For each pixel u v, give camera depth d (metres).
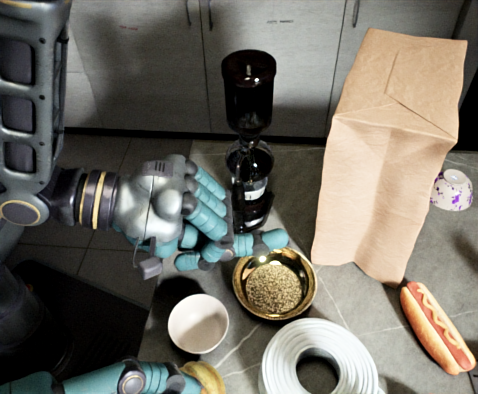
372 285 0.801
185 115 2.286
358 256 0.803
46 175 0.535
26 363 1.240
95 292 1.518
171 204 0.558
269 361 0.661
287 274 0.822
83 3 1.905
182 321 0.748
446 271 0.815
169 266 0.846
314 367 0.705
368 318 0.758
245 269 0.824
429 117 0.571
